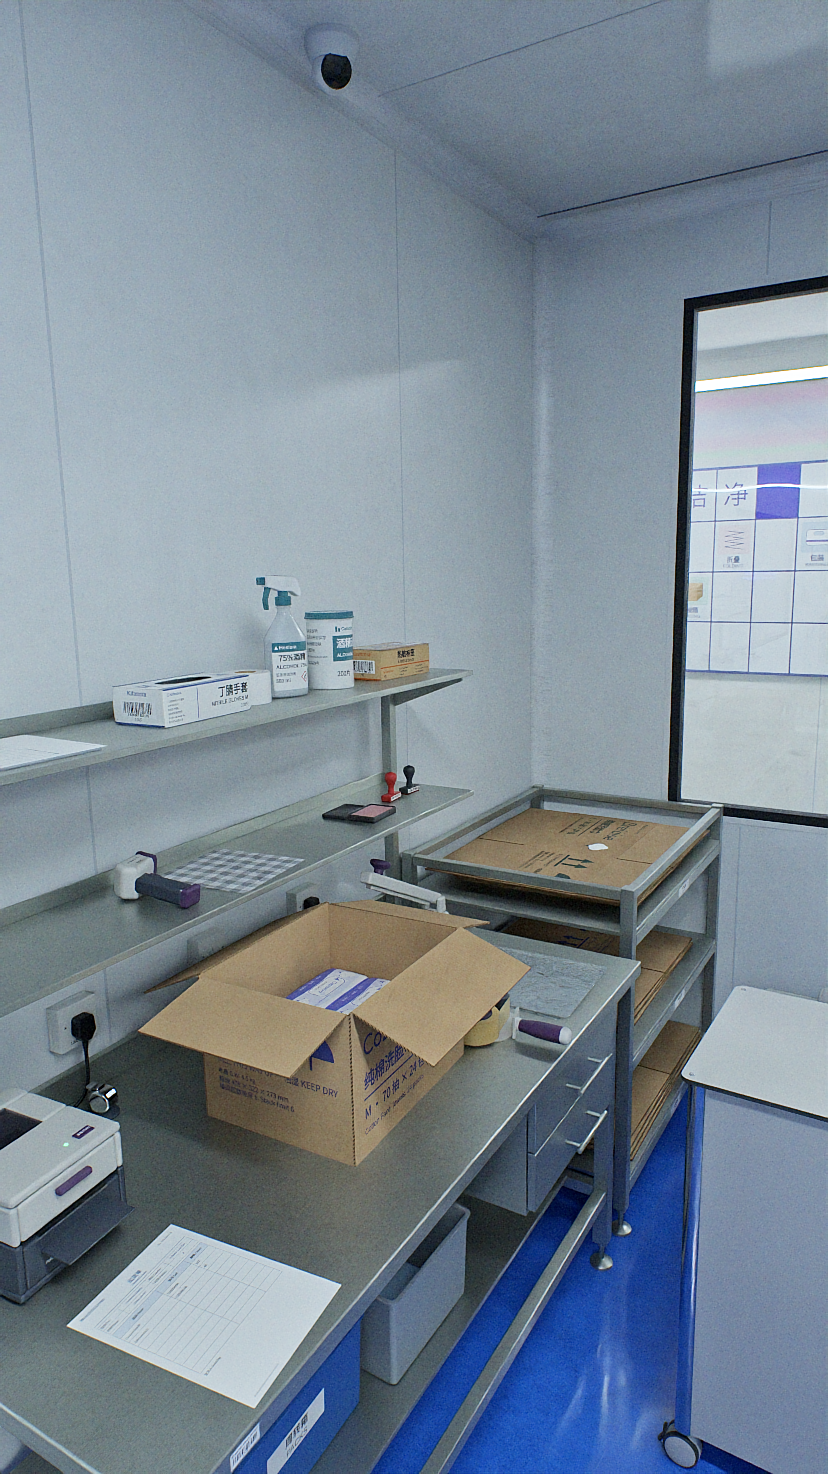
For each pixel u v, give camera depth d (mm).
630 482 3197
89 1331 1214
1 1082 1637
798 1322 1709
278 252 2080
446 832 2987
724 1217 1753
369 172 2347
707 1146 1747
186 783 1968
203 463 1935
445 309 2719
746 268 2897
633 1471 1894
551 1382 2103
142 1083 1800
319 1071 1538
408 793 2424
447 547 2843
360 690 2041
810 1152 1643
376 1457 1677
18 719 1564
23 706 1614
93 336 1676
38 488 1605
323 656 2048
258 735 2156
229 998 1567
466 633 2994
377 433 2471
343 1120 1531
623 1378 2110
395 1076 1634
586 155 2626
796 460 5003
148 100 1739
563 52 2094
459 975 1672
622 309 3113
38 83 1543
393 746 2550
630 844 2990
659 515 3165
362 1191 1476
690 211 2951
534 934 3245
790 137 2541
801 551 5034
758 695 5313
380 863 2228
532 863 2824
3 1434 1702
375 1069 1569
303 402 2198
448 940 1770
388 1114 1622
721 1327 1795
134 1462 1034
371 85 2220
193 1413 1093
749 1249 1737
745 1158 1710
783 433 5013
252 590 2097
